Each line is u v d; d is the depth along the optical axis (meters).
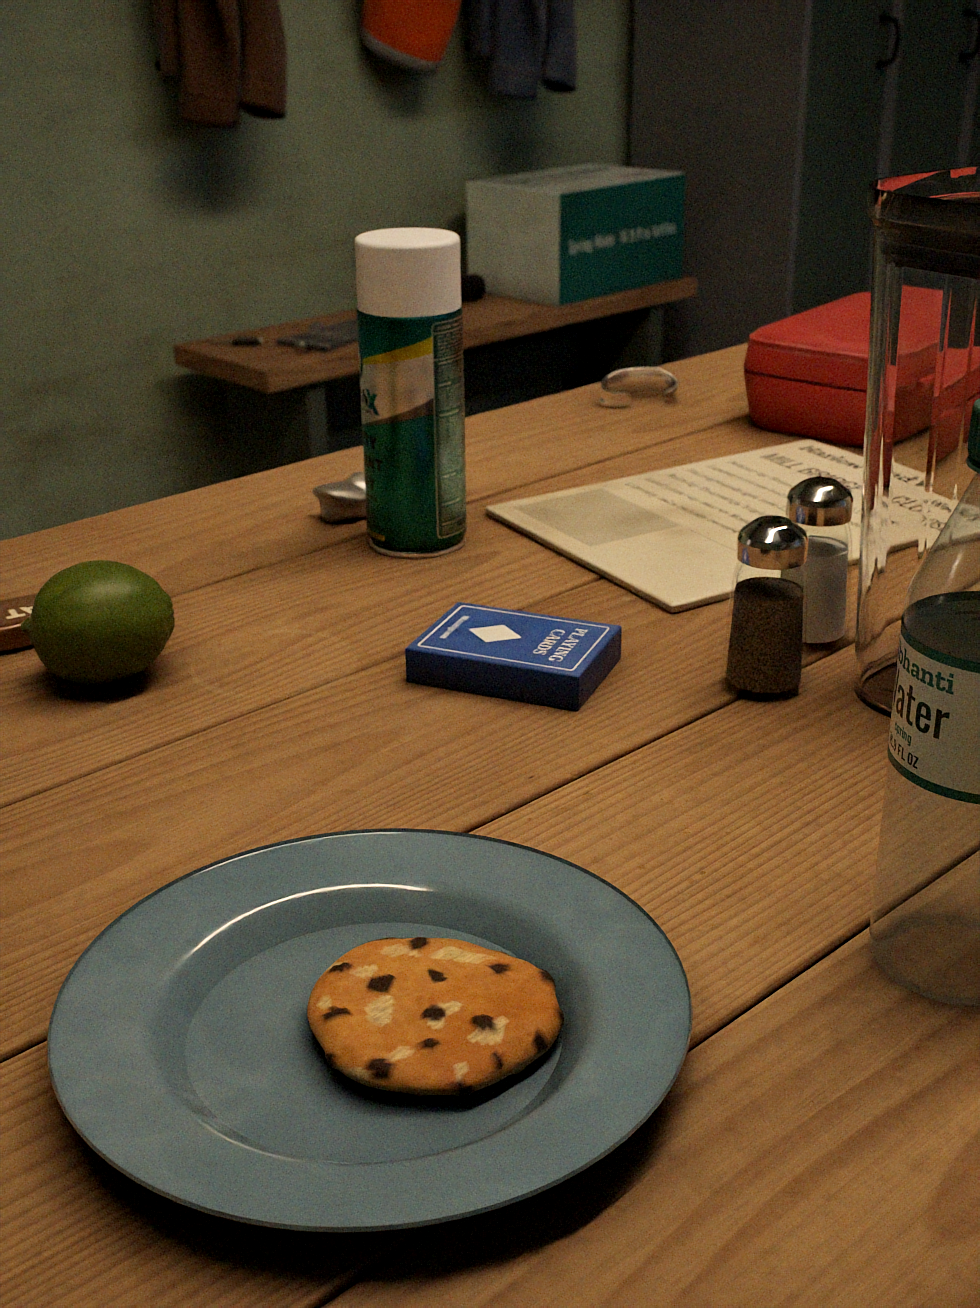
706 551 0.925
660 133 3.320
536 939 0.554
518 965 0.533
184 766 0.700
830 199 3.199
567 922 0.554
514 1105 0.484
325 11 2.809
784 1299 0.420
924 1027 0.524
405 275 0.866
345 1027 0.498
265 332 2.801
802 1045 0.517
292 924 0.569
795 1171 0.463
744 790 0.674
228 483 1.075
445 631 0.788
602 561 0.912
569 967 0.537
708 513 0.987
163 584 0.903
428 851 0.596
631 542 0.941
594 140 3.356
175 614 0.863
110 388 2.746
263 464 2.792
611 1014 0.506
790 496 0.786
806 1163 0.466
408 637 0.830
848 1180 0.460
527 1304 0.419
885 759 0.699
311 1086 0.493
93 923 0.587
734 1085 0.499
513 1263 0.432
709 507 0.998
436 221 3.129
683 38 3.204
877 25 3.131
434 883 0.580
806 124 3.074
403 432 0.903
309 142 2.870
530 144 3.236
